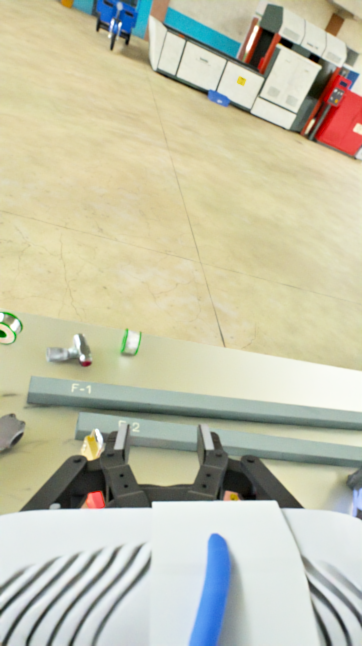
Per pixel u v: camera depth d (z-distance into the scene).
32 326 0.850
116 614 0.057
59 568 0.061
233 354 1.051
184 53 8.766
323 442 0.876
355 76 14.488
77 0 12.418
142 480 0.685
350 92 10.486
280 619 0.057
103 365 0.846
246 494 0.205
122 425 0.246
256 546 0.064
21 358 0.777
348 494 0.843
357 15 12.421
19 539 0.066
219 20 13.253
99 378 0.816
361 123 10.443
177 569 0.060
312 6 13.283
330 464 0.881
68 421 0.714
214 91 9.297
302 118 10.432
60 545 0.064
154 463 0.719
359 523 0.076
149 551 0.064
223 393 0.925
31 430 0.675
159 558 0.062
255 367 1.046
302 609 0.058
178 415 0.821
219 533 0.067
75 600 0.059
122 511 0.073
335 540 0.068
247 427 0.874
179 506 0.074
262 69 9.453
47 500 0.168
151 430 0.723
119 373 0.847
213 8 12.993
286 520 0.072
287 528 0.068
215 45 13.768
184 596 0.058
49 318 0.888
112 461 0.201
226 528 0.068
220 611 0.054
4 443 0.611
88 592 0.059
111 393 0.750
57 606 0.057
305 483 0.820
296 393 1.031
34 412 0.702
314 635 0.056
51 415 0.710
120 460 0.202
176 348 0.980
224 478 0.207
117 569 0.061
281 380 1.048
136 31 13.195
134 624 0.057
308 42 9.155
